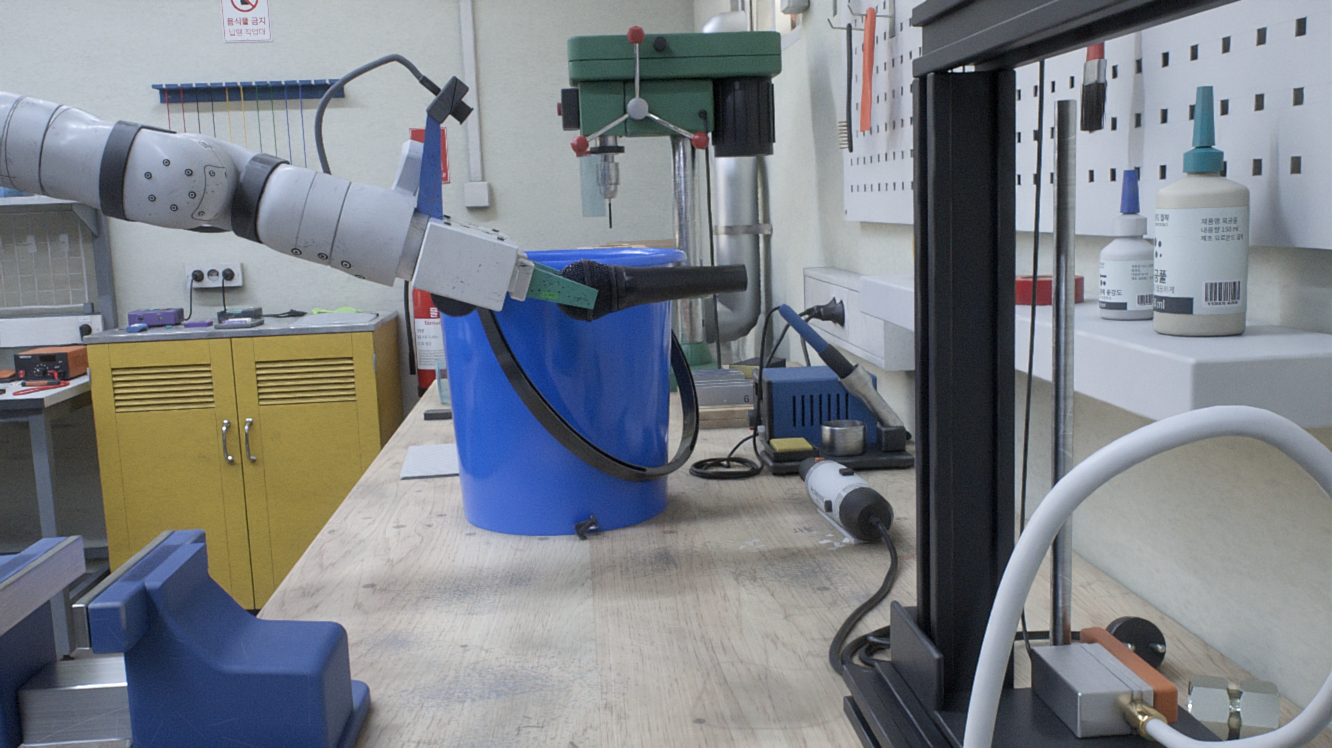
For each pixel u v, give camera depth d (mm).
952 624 434
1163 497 888
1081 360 733
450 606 962
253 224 917
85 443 3853
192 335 3366
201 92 3730
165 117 3736
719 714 742
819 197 2050
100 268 3715
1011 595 250
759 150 2003
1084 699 392
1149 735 383
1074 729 397
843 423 1425
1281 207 686
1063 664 416
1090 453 1011
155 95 3724
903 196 1458
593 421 1141
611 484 1160
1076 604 912
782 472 1363
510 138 3832
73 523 3885
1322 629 703
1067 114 422
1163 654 765
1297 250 709
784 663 819
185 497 3429
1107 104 900
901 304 1128
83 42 3685
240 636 693
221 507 3442
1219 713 671
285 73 3747
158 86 3655
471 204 3813
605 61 1935
